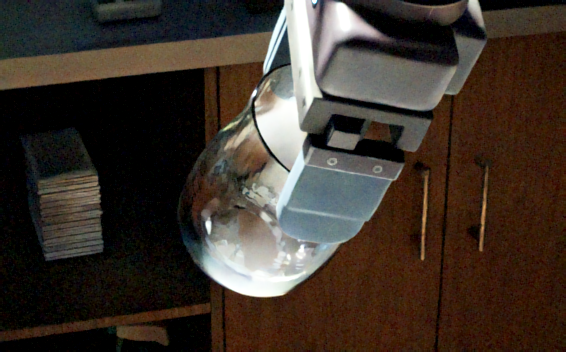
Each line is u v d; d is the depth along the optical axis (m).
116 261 2.158
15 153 2.474
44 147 2.193
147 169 2.421
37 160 2.154
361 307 2.137
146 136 2.523
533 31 1.937
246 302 2.079
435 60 0.555
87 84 2.653
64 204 2.124
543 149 2.088
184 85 2.050
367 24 0.551
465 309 2.191
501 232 2.139
